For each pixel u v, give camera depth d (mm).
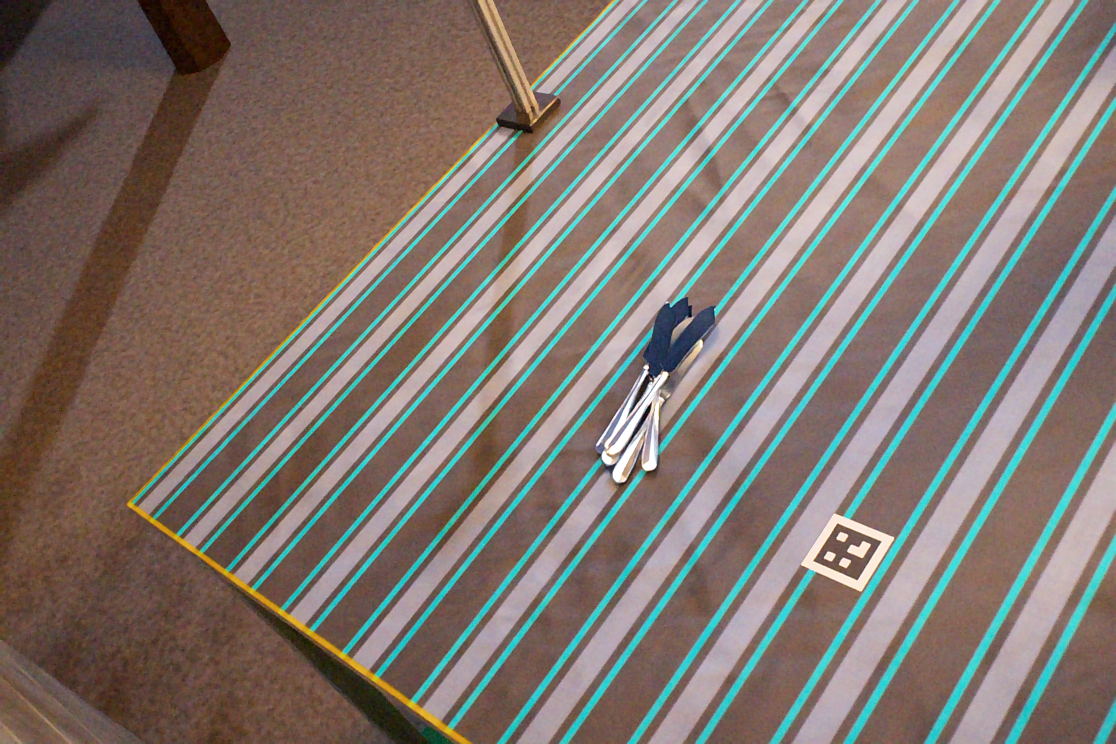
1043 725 733
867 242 1069
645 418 1021
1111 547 795
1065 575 794
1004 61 1170
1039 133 1085
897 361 966
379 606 985
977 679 768
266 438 1180
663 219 1191
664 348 1040
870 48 1261
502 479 1032
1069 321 932
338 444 1137
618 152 1295
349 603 998
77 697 1759
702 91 1316
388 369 1185
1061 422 873
